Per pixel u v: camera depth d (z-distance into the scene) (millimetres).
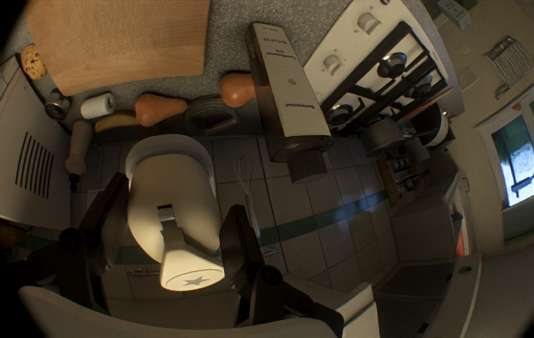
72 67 100
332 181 647
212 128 426
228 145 523
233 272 68
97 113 195
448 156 1069
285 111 149
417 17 206
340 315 59
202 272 78
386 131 558
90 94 182
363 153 814
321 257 498
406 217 639
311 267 469
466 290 189
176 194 67
